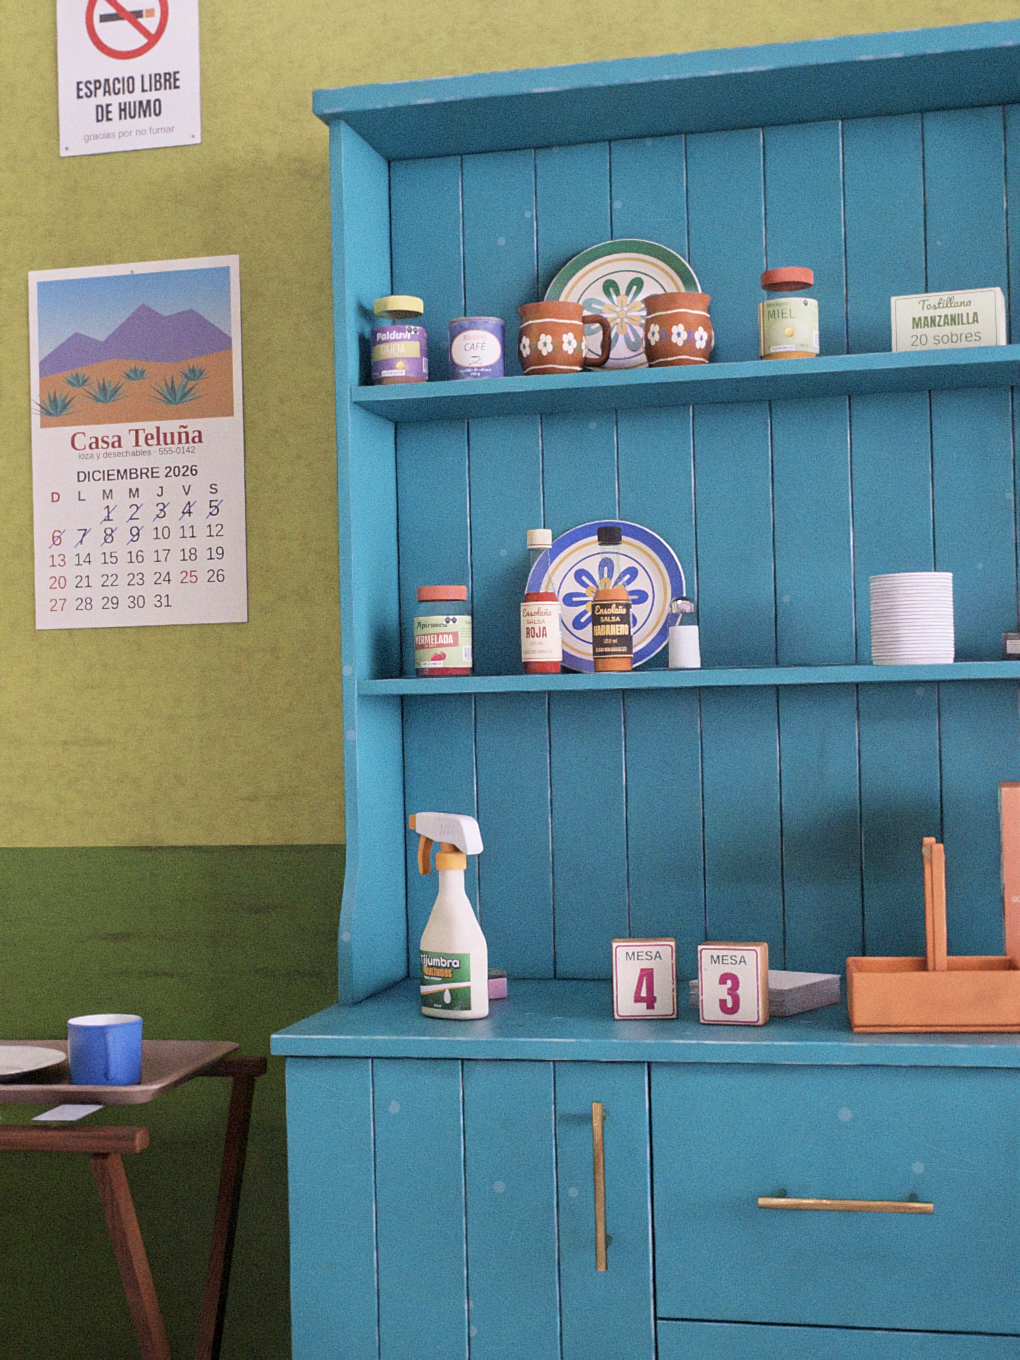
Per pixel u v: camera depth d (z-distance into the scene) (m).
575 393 2.292
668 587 2.383
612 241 2.424
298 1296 2.075
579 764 2.431
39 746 2.617
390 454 2.470
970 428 2.326
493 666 2.457
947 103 2.313
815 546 2.367
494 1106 2.028
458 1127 2.037
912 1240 1.931
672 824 2.403
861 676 2.175
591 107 2.294
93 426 2.599
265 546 2.546
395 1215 2.052
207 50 2.571
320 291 2.532
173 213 2.579
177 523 2.571
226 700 2.557
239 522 2.551
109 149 2.597
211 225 2.567
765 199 2.385
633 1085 1.995
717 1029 2.034
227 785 2.555
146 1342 2.159
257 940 2.543
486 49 2.484
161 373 2.578
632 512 2.418
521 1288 2.020
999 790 2.177
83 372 2.603
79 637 2.605
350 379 2.317
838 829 2.358
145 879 2.579
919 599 2.171
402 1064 2.051
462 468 2.468
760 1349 1.964
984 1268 1.915
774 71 2.180
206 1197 2.556
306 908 2.528
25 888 2.619
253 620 2.549
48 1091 2.130
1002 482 2.317
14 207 2.632
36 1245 2.610
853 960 2.087
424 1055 2.034
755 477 2.384
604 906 2.422
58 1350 2.602
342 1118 2.066
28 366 2.625
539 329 2.295
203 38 2.572
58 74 2.619
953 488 2.330
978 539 2.323
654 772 2.409
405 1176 2.050
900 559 2.344
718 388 2.282
